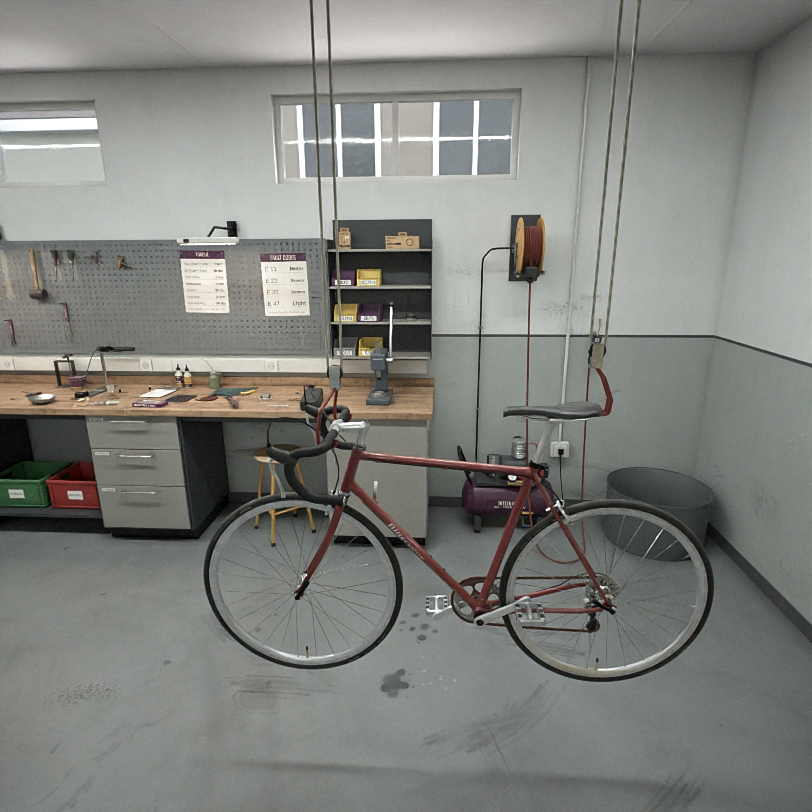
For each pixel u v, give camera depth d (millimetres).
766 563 2850
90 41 2782
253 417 3090
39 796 1809
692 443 3624
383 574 3053
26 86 3273
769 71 2876
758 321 2948
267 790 1825
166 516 3335
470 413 3665
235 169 3328
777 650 2453
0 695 2227
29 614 2730
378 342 3151
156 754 1959
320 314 3528
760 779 1853
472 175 3297
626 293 3383
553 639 2531
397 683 2277
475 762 1921
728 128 3095
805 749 1964
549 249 3340
